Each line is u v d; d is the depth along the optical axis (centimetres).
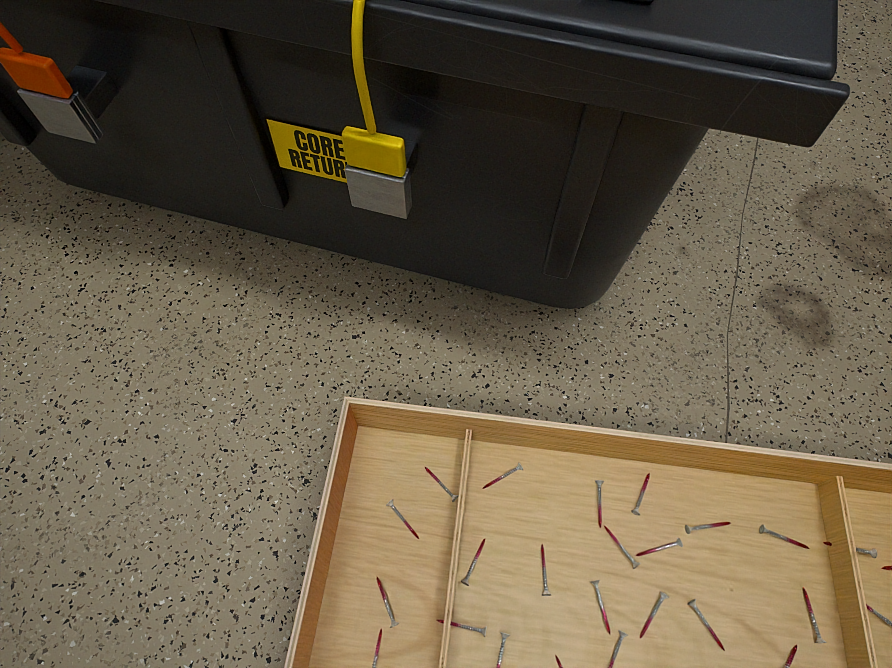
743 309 66.2
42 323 65.3
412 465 54.9
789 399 61.4
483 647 48.2
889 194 73.6
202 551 54.6
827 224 71.6
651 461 54.7
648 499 53.6
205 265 68.8
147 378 62.3
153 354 63.6
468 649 48.1
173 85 48.2
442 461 55.1
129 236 70.6
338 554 51.4
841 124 79.0
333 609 49.4
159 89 49.2
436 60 34.5
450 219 53.6
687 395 61.6
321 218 59.9
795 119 31.3
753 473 54.0
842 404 61.1
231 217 65.2
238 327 65.1
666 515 52.9
